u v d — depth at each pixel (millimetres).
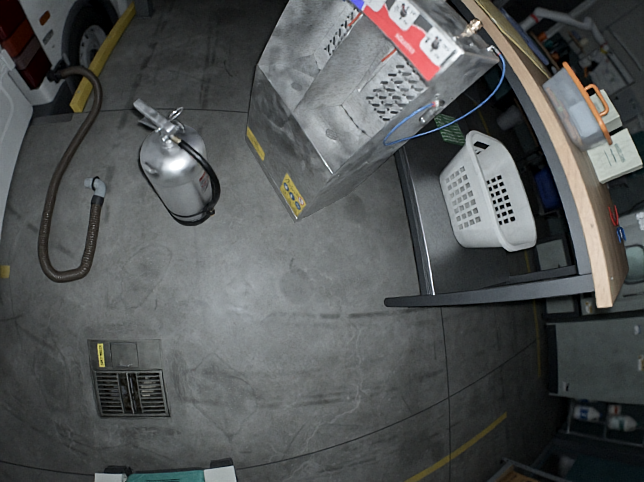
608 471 804
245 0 1266
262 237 941
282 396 815
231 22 1161
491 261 1006
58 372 508
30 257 546
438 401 1062
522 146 2336
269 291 901
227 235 890
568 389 1307
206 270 830
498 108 2258
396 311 1091
